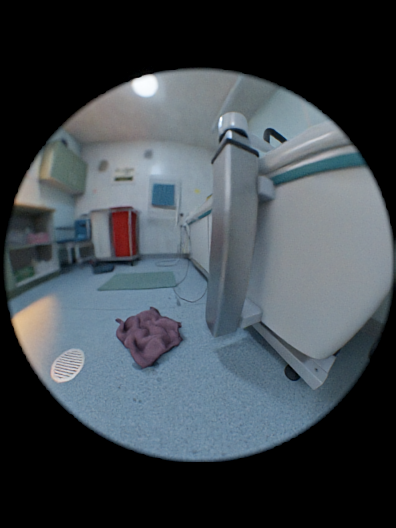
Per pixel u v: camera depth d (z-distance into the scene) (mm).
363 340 191
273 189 205
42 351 151
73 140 679
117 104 483
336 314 116
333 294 122
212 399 196
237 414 148
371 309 65
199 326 510
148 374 254
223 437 96
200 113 857
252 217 222
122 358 286
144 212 1764
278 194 201
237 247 231
